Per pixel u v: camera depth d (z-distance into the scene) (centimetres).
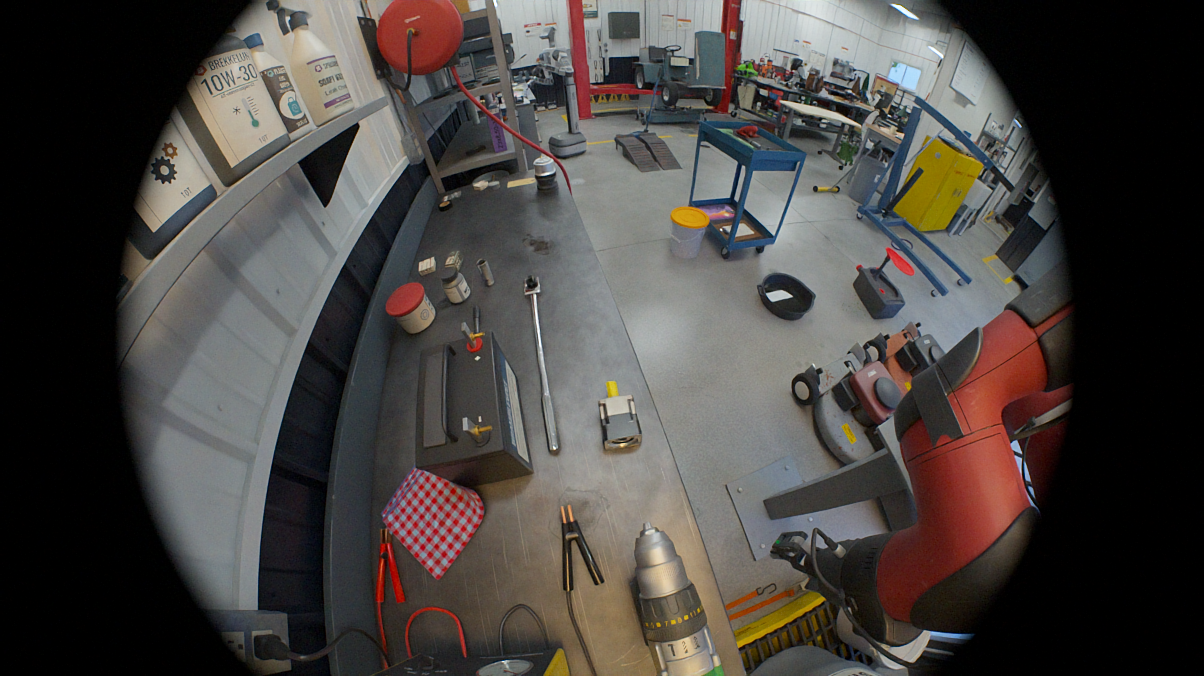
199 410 17.6
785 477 113.5
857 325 161.9
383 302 65.3
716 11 427.7
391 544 37.9
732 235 180.0
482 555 38.5
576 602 34.2
